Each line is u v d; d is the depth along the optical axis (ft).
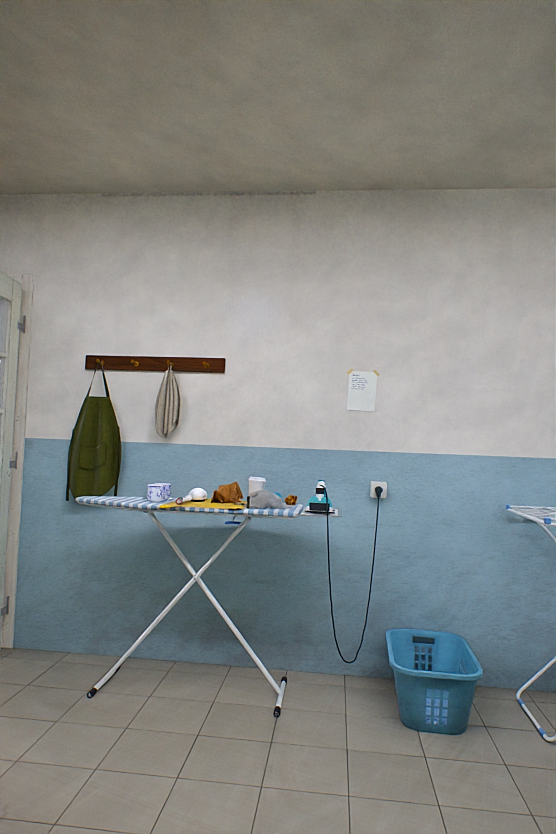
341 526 9.989
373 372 10.047
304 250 10.297
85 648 10.384
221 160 9.352
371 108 7.757
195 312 10.463
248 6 6.025
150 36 6.530
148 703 8.528
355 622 9.884
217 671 9.812
